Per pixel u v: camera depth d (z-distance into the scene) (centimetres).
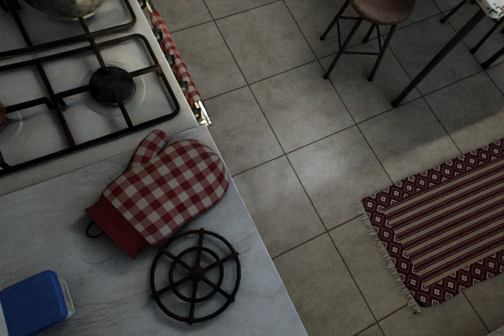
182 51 200.9
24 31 93.4
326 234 178.5
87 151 87.3
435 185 194.2
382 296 172.6
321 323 165.0
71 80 92.6
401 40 223.8
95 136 88.7
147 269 77.6
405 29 226.9
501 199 196.4
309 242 176.0
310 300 167.5
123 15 100.7
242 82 199.9
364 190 188.8
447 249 183.4
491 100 217.8
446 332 171.5
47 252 76.3
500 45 231.7
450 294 176.3
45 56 92.0
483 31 233.7
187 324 75.3
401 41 223.6
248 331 76.4
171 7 209.0
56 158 85.8
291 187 183.9
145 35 99.7
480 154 203.7
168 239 80.1
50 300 66.0
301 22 218.4
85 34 95.4
